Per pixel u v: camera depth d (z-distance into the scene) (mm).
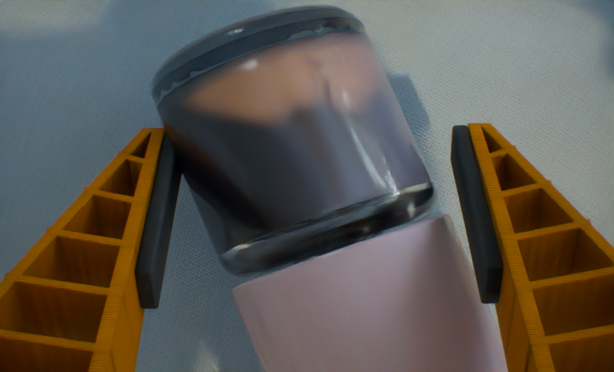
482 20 154
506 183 134
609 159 151
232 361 150
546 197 123
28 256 113
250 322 129
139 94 155
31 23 156
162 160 132
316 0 155
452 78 153
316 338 122
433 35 154
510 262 110
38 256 113
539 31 153
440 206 151
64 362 100
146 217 122
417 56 154
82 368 100
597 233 115
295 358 124
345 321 120
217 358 150
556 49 153
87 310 108
